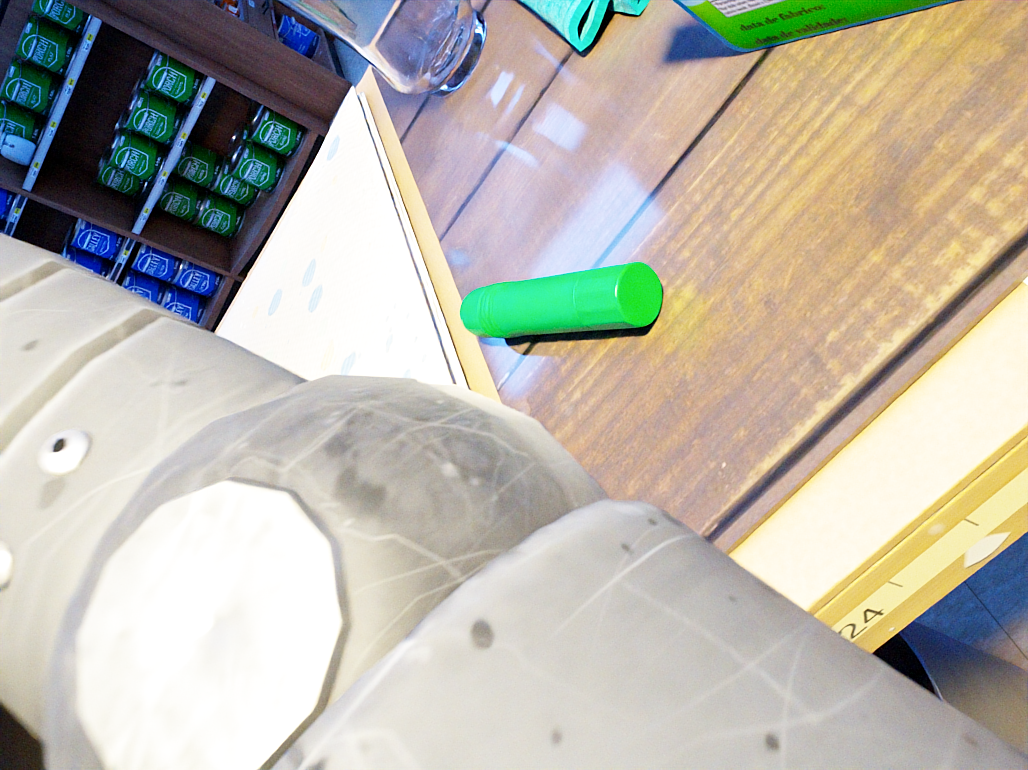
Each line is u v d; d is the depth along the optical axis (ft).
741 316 0.863
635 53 1.173
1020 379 0.634
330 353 1.677
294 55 11.472
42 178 11.730
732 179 0.938
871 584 0.716
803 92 0.894
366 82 2.120
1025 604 3.152
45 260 0.181
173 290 13.032
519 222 1.279
